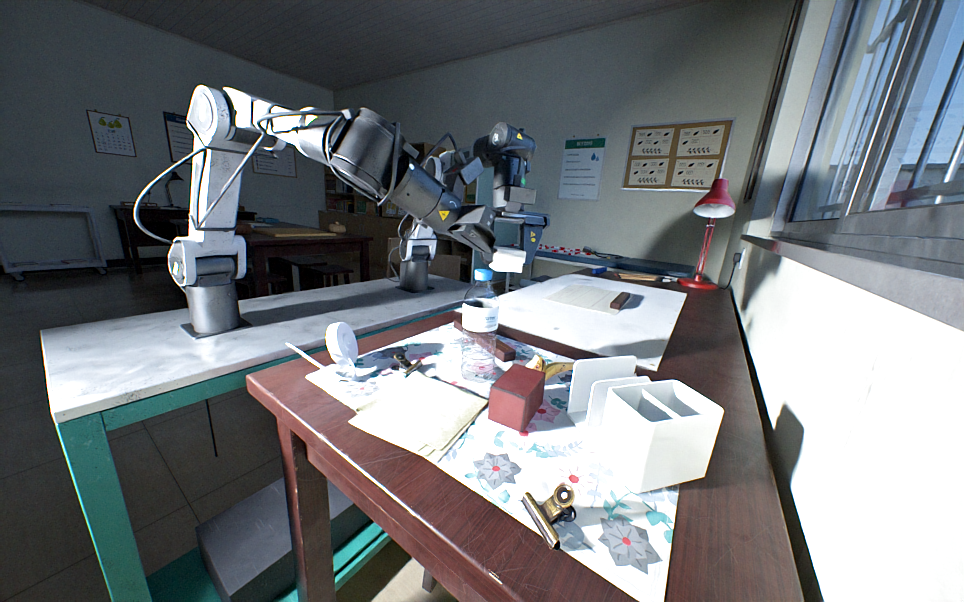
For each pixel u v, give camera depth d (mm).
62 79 3394
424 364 550
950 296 167
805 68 1259
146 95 3892
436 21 3301
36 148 3349
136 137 3893
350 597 848
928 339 206
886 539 201
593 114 3295
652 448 310
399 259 2564
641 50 2967
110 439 1308
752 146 2647
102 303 2756
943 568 160
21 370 1724
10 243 3335
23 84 3218
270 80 4869
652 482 324
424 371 531
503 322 786
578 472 345
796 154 1289
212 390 483
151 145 4006
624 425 332
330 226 2629
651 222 3163
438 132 4470
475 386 497
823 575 257
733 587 246
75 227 3655
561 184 3601
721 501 323
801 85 1272
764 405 533
